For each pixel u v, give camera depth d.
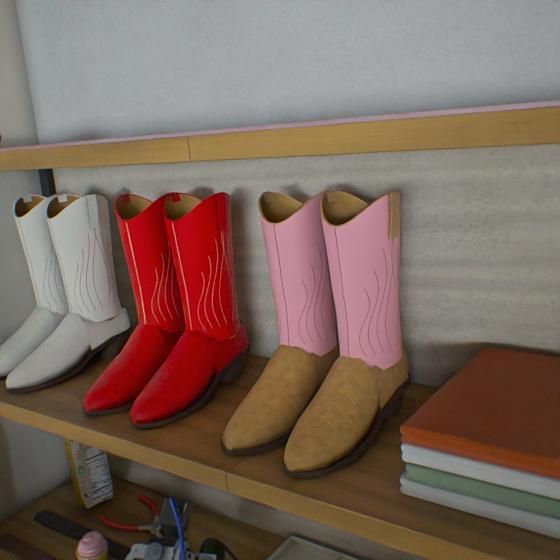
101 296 1.281
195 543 1.343
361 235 0.859
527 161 0.893
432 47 0.945
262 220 0.953
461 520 0.710
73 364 1.237
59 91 1.443
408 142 0.601
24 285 1.520
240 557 1.287
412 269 1.031
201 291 1.076
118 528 1.410
